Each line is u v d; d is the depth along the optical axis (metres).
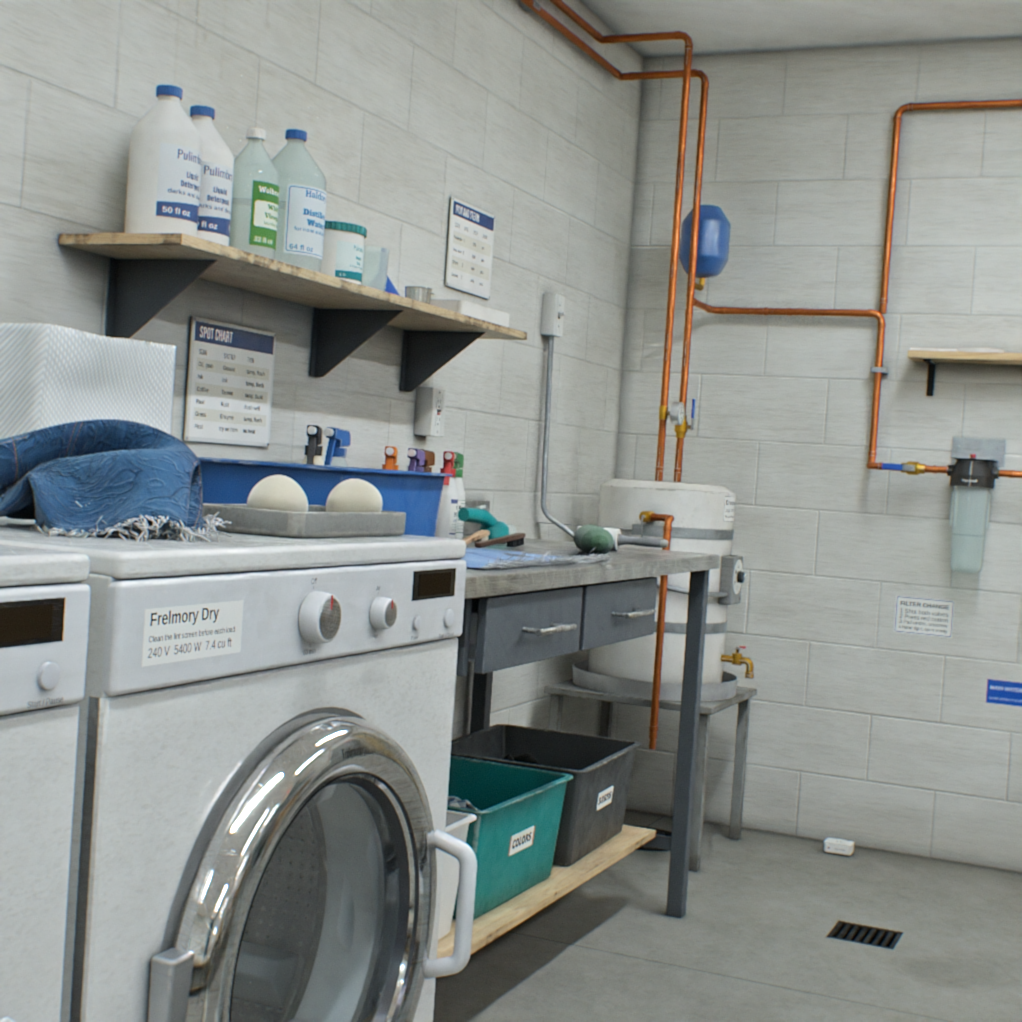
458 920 1.742
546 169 4.132
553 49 4.117
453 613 1.839
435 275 3.560
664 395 4.272
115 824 1.275
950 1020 3.055
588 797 3.311
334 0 3.056
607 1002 3.026
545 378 4.233
